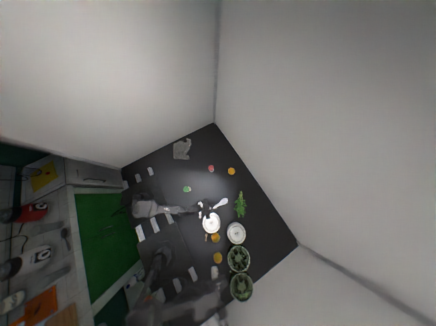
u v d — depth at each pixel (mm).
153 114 706
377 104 211
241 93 574
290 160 503
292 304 510
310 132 361
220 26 463
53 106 412
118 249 1039
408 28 151
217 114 1008
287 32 280
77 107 458
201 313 388
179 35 434
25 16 247
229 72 570
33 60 304
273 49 332
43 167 960
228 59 527
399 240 278
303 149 416
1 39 253
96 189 1151
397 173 230
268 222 851
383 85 194
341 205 381
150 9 340
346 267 493
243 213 875
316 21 227
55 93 386
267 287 648
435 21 134
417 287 286
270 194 850
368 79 206
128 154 904
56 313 612
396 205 254
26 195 873
